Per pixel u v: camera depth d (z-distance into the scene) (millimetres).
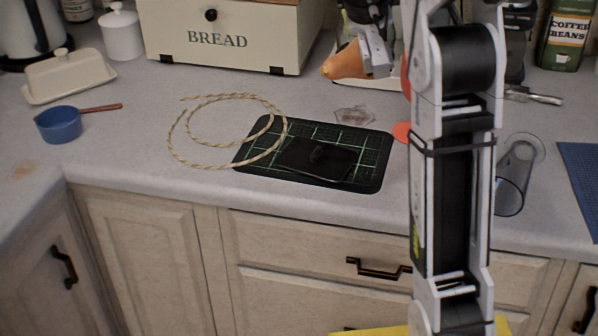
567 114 1135
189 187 958
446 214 530
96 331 1244
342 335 686
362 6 703
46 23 1246
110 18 1263
